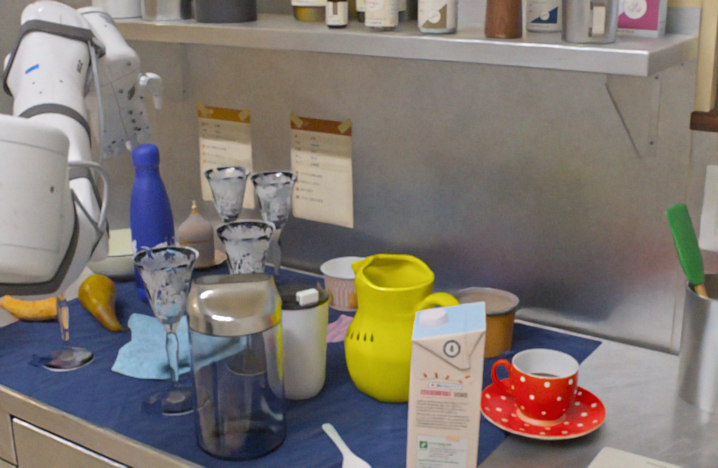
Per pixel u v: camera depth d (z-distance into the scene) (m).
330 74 1.570
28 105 0.991
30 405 1.225
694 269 1.175
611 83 1.131
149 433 1.141
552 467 1.061
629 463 1.001
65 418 1.186
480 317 0.925
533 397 1.114
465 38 1.183
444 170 1.494
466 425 0.929
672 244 1.315
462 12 1.400
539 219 1.422
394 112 1.519
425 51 1.208
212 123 1.747
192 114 1.771
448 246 1.526
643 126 1.267
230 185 1.544
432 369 0.914
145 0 1.496
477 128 1.442
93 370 1.309
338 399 1.223
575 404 1.179
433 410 0.928
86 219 0.844
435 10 1.215
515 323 1.455
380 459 1.081
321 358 1.209
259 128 1.687
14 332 1.437
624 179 1.331
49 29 1.054
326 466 1.068
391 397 1.196
